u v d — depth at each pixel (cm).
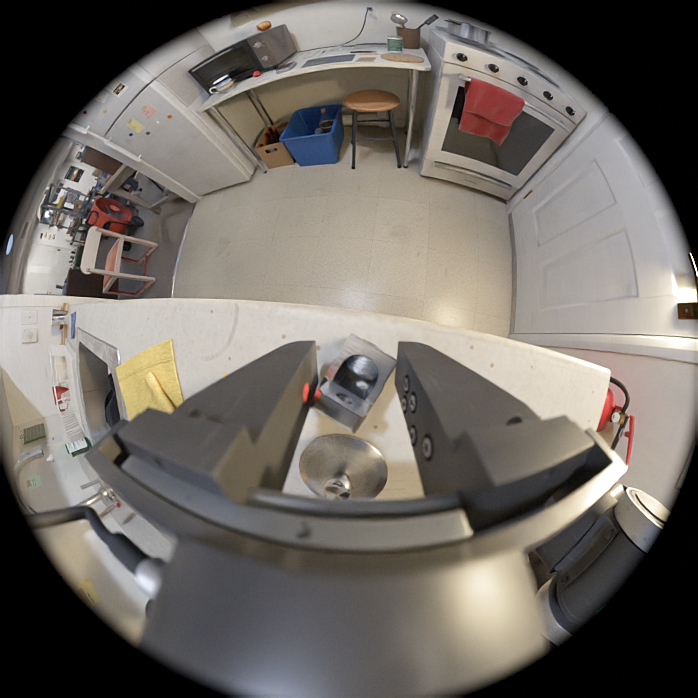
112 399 34.2
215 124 48.3
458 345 11.8
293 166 99.3
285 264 106.0
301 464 13.6
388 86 47.8
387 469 12.8
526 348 11.0
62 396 23.3
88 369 29.5
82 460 24.4
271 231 105.6
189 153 58.1
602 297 28.8
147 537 20.9
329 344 13.1
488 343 11.5
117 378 18.5
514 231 78.9
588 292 35.1
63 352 23.5
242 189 106.1
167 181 75.4
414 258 95.4
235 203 107.8
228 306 14.0
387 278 98.6
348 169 94.7
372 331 12.6
